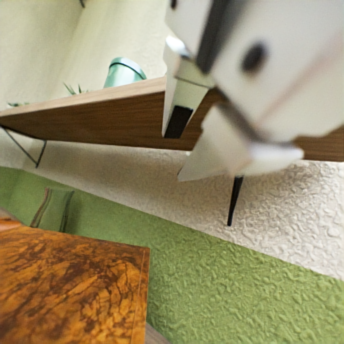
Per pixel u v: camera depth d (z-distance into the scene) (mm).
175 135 118
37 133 463
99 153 427
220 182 256
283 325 182
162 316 247
